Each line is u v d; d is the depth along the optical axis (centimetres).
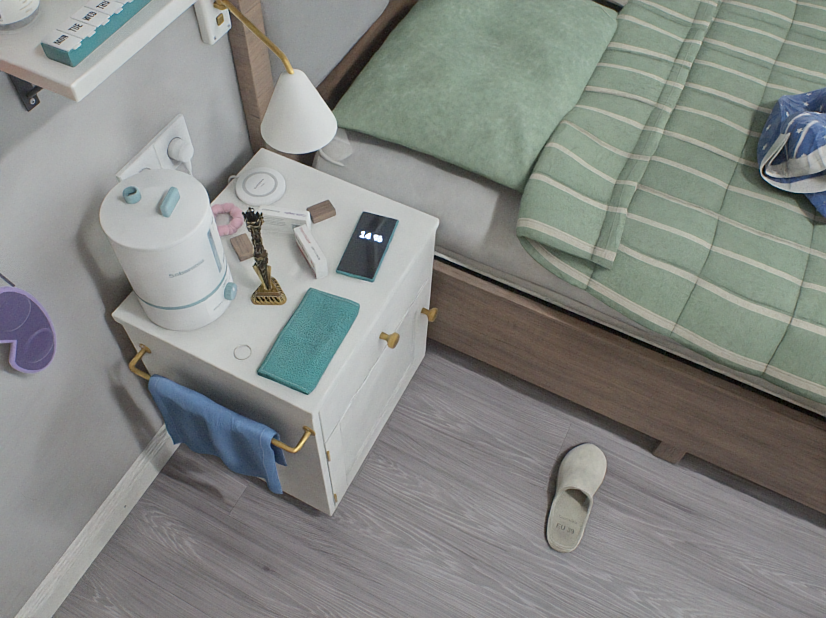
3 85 91.6
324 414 120.9
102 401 139.0
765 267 132.0
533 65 148.3
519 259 143.2
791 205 141.6
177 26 116.3
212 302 119.2
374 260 130.3
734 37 171.2
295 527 162.3
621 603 154.8
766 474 155.5
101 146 111.5
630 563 159.6
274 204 138.5
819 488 150.4
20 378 115.8
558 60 148.9
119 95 110.7
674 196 143.1
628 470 171.6
